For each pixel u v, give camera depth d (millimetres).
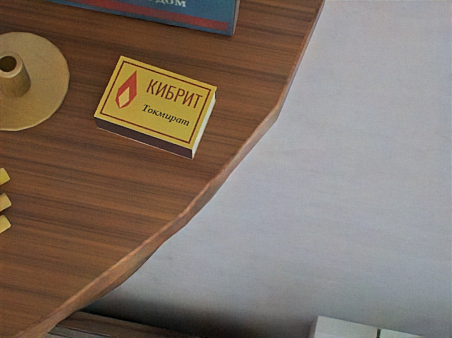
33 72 463
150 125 442
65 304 422
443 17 496
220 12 459
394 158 681
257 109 462
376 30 522
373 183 734
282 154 717
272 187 788
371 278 981
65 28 477
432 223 791
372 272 960
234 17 462
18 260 429
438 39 518
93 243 433
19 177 445
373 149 674
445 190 717
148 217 439
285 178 763
